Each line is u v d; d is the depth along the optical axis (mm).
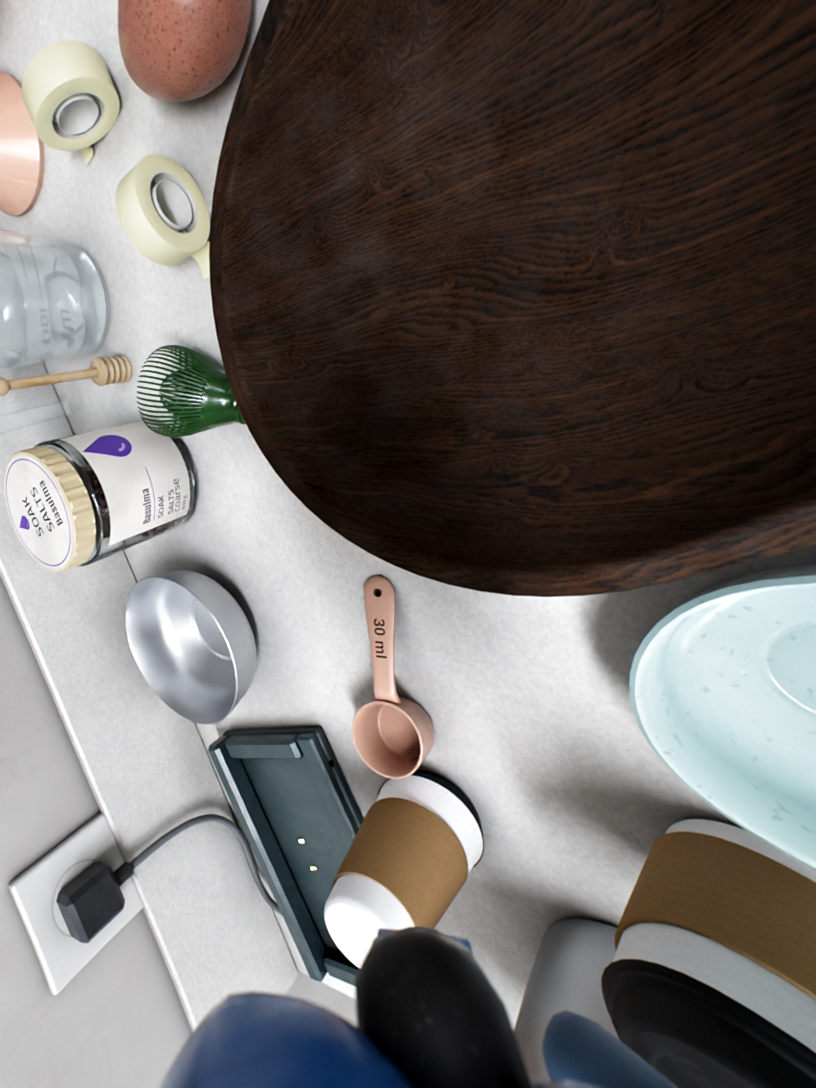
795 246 193
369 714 369
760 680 238
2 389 374
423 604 336
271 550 403
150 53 283
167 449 414
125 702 494
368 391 287
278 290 283
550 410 245
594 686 286
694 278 208
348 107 244
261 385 288
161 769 502
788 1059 198
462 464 264
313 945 478
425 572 250
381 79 236
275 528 394
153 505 401
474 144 239
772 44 195
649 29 205
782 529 172
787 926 228
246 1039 67
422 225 261
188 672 484
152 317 412
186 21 269
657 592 255
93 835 454
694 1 200
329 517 275
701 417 202
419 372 278
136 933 468
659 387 215
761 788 232
